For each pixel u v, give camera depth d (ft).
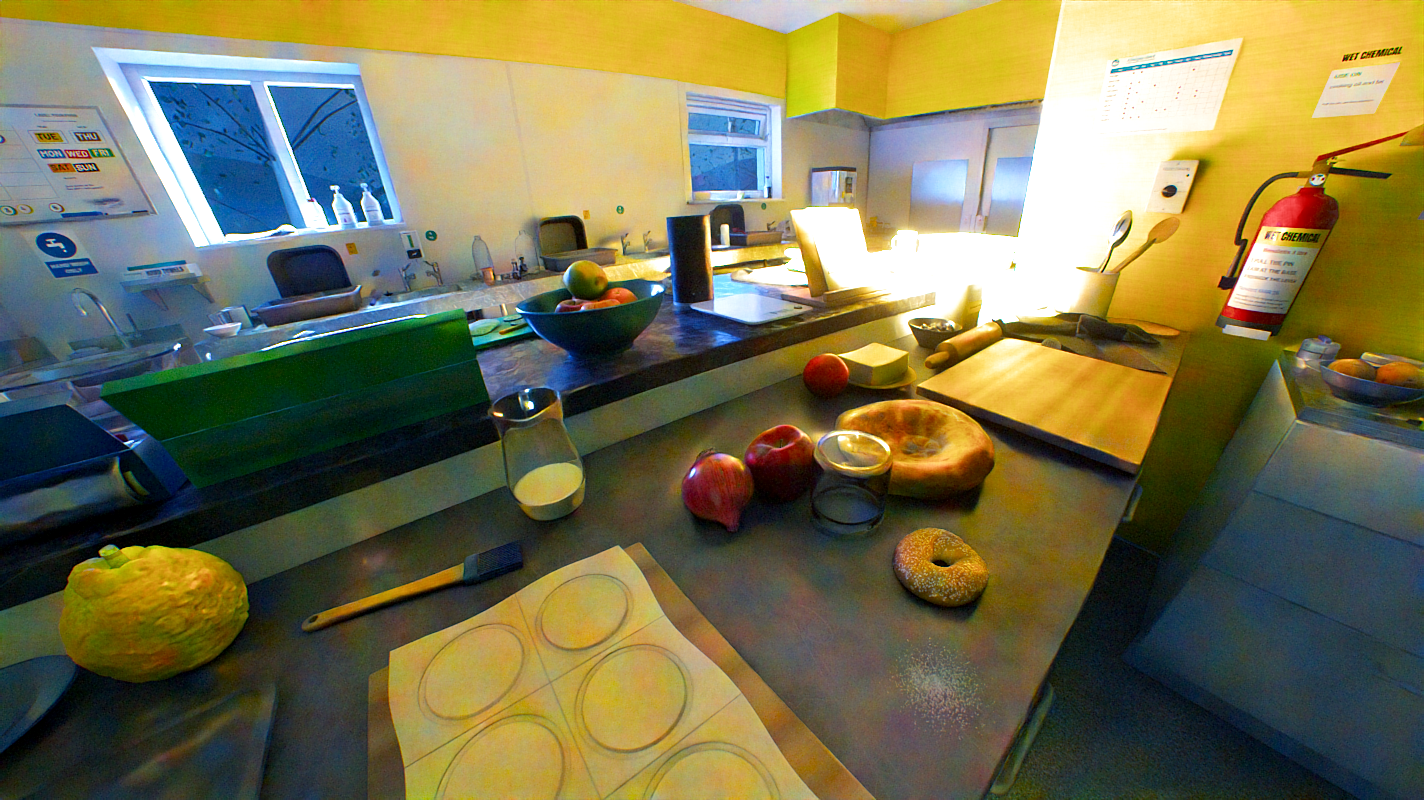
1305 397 2.244
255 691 0.862
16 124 3.984
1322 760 2.584
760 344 2.450
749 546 1.408
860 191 14.832
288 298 5.864
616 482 1.750
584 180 8.946
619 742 0.705
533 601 0.992
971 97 9.731
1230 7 2.711
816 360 2.351
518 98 7.518
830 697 0.936
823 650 1.050
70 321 4.782
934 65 10.097
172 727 0.776
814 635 1.092
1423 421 1.834
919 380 2.610
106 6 4.134
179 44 4.614
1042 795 2.756
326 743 0.812
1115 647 3.749
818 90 10.549
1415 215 2.380
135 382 0.980
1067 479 1.636
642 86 8.914
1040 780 2.844
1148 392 2.148
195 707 0.816
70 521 0.965
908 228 14.293
